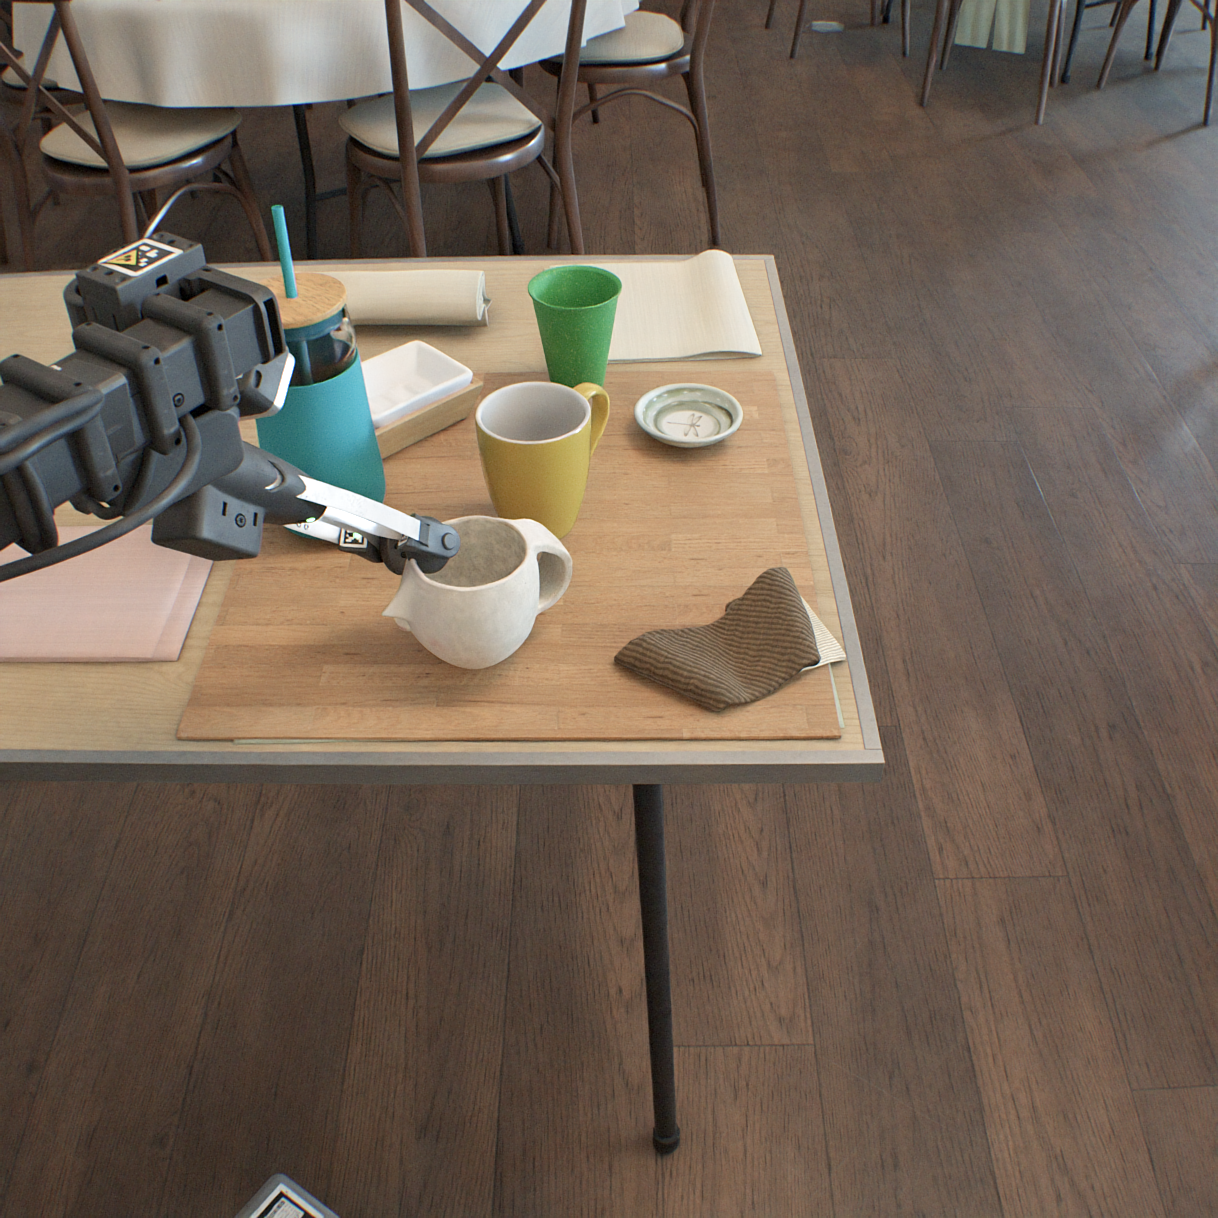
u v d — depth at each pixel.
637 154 3.591
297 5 2.254
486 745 0.847
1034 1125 1.411
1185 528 2.254
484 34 2.400
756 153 3.595
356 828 1.755
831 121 3.801
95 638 0.922
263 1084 1.462
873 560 2.188
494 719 0.860
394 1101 1.448
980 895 1.659
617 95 2.883
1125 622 2.062
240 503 0.700
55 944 1.607
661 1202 1.355
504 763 0.834
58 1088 1.451
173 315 0.542
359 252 2.745
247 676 0.893
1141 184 3.467
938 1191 1.356
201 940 1.615
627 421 1.135
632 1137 1.413
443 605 0.828
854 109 3.887
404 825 1.759
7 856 1.715
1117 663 1.989
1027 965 1.575
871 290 2.944
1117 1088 1.442
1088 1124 1.409
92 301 0.567
